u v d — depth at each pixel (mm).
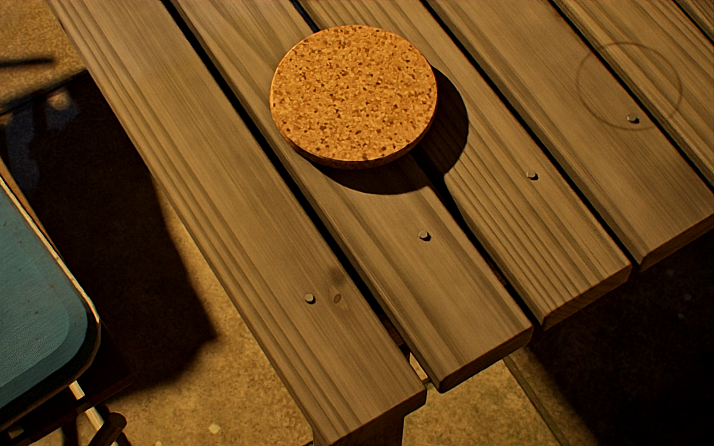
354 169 748
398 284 713
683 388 1458
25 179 1610
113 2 813
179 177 749
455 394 1463
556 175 746
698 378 1467
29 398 946
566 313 716
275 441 1439
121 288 1534
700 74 780
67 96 1671
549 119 765
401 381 685
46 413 971
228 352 1492
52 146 1633
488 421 1447
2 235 1001
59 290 979
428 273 716
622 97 772
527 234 727
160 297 1528
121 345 1498
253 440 1440
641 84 777
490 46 792
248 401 1463
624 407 1448
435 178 757
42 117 1655
